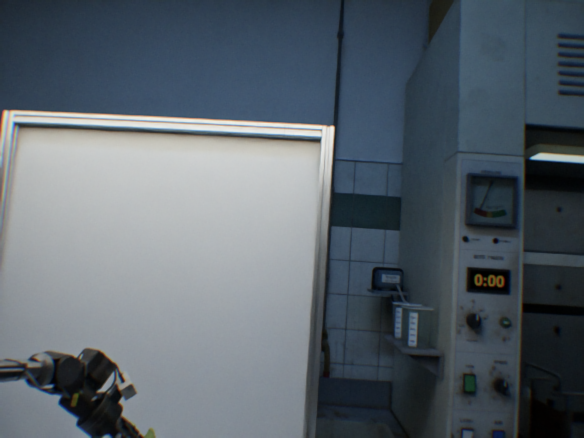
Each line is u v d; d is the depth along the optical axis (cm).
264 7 217.4
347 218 205.4
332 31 215.2
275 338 110.9
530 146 159.8
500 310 126.2
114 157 117.3
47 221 116.4
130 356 112.0
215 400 110.0
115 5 219.6
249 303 112.0
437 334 138.3
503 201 129.1
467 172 130.3
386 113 210.5
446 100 144.9
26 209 117.0
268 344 110.8
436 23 175.2
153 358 111.7
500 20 134.6
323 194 111.6
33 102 215.8
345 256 203.7
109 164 117.2
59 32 219.1
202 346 111.5
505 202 129.1
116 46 217.5
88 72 216.5
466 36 134.4
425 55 175.4
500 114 131.8
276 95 212.8
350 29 215.1
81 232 115.7
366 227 204.7
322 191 111.0
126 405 110.8
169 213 115.2
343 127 210.4
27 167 118.2
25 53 218.5
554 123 131.1
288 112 211.8
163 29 217.7
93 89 215.6
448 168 138.5
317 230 110.1
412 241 177.9
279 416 109.0
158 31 217.6
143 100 214.3
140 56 216.6
